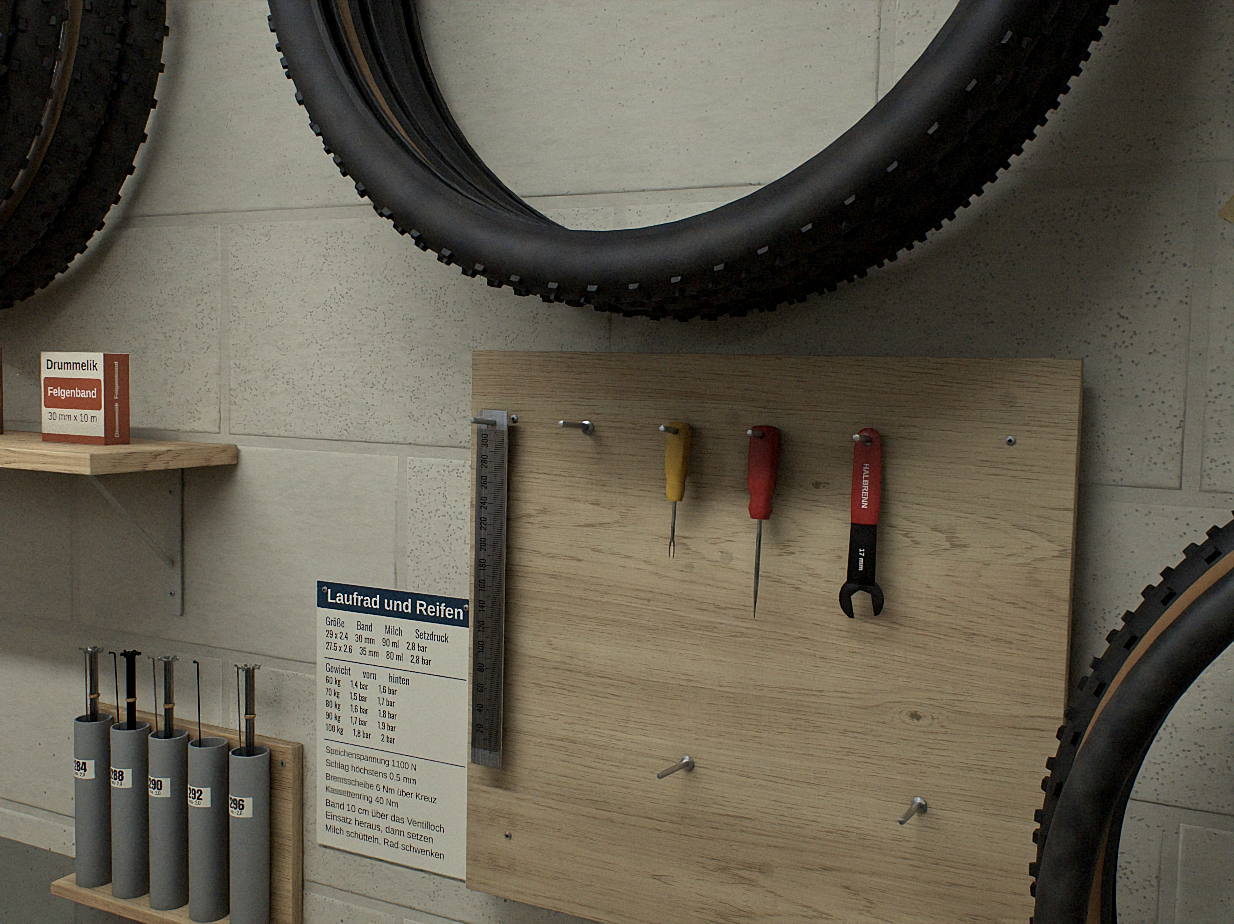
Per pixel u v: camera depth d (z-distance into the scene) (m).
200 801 1.362
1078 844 0.763
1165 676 0.736
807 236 0.858
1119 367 0.963
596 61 1.155
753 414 1.061
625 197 1.152
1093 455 0.975
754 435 1.014
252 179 1.356
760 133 1.085
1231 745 0.942
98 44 1.281
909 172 0.830
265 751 1.364
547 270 0.953
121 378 1.331
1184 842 0.961
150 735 1.399
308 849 1.376
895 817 1.024
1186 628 0.732
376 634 1.309
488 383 1.183
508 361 1.171
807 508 1.043
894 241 0.967
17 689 1.588
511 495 1.178
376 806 1.323
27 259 1.412
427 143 1.120
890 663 1.018
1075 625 0.989
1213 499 0.939
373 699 1.316
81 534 1.516
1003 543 0.971
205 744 1.396
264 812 1.346
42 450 1.240
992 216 0.999
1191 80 0.928
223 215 1.381
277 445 1.365
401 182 1.018
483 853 1.218
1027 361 0.955
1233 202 0.918
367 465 1.306
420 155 1.053
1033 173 0.985
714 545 1.085
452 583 1.265
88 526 1.509
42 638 1.560
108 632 1.506
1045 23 0.795
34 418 1.542
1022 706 0.972
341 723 1.339
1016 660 0.972
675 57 1.118
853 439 0.971
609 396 1.124
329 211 1.312
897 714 1.018
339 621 1.331
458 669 1.263
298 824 1.368
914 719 1.012
